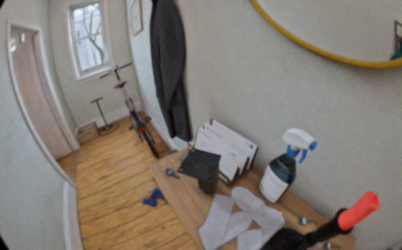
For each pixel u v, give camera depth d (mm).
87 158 1524
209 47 508
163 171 495
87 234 680
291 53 274
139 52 1496
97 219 849
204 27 479
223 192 415
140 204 1074
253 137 500
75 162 1426
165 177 471
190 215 351
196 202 388
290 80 307
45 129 1147
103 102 2101
